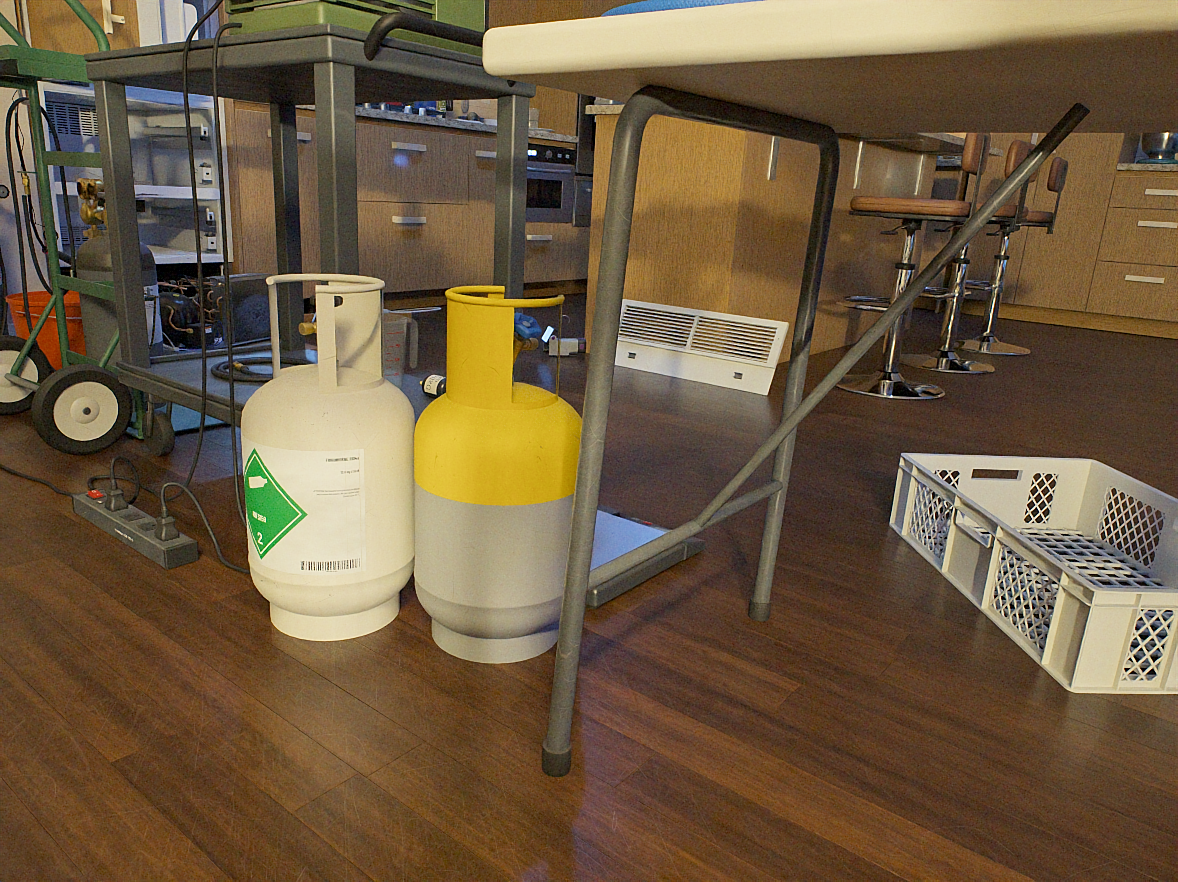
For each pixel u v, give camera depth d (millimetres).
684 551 1461
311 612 1133
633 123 728
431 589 1105
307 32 1201
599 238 3213
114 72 1566
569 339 3273
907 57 543
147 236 3662
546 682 1089
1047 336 4540
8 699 996
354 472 1082
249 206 3396
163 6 2399
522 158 1532
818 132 1000
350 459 1074
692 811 874
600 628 1232
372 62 1238
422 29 1236
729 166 2826
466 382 1049
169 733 951
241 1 1346
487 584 1068
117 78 1575
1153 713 1094
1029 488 1687
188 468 1804
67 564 1340
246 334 3116
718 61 609
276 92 1668
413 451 1174
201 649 1122
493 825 840
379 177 3850
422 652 1144
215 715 987
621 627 1238
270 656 1114
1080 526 1704
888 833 858
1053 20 474
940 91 687
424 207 4089
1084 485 1693
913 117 888
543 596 1097
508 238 1555
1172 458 2295
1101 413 2788
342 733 967
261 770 900
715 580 1408
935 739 1015
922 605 1359
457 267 4340
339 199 1253
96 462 1810
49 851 779
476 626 1089
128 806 839
